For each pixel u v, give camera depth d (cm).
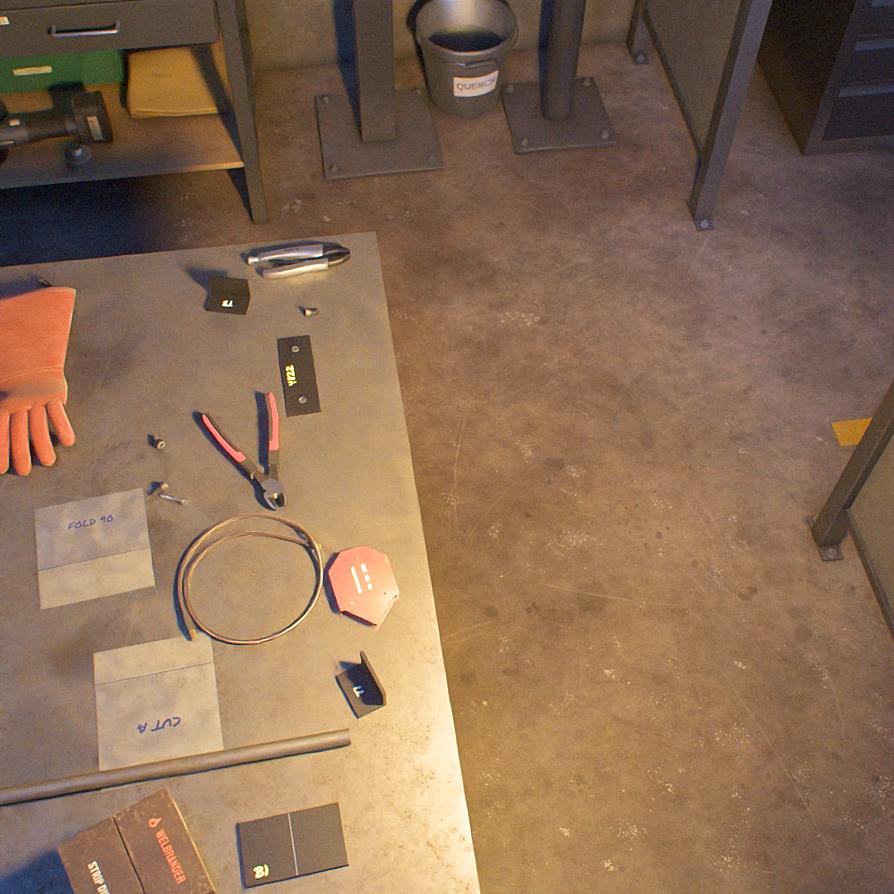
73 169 294.4
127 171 294.6
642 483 268.9
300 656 148.2
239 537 158.0
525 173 328.2
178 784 138.5
